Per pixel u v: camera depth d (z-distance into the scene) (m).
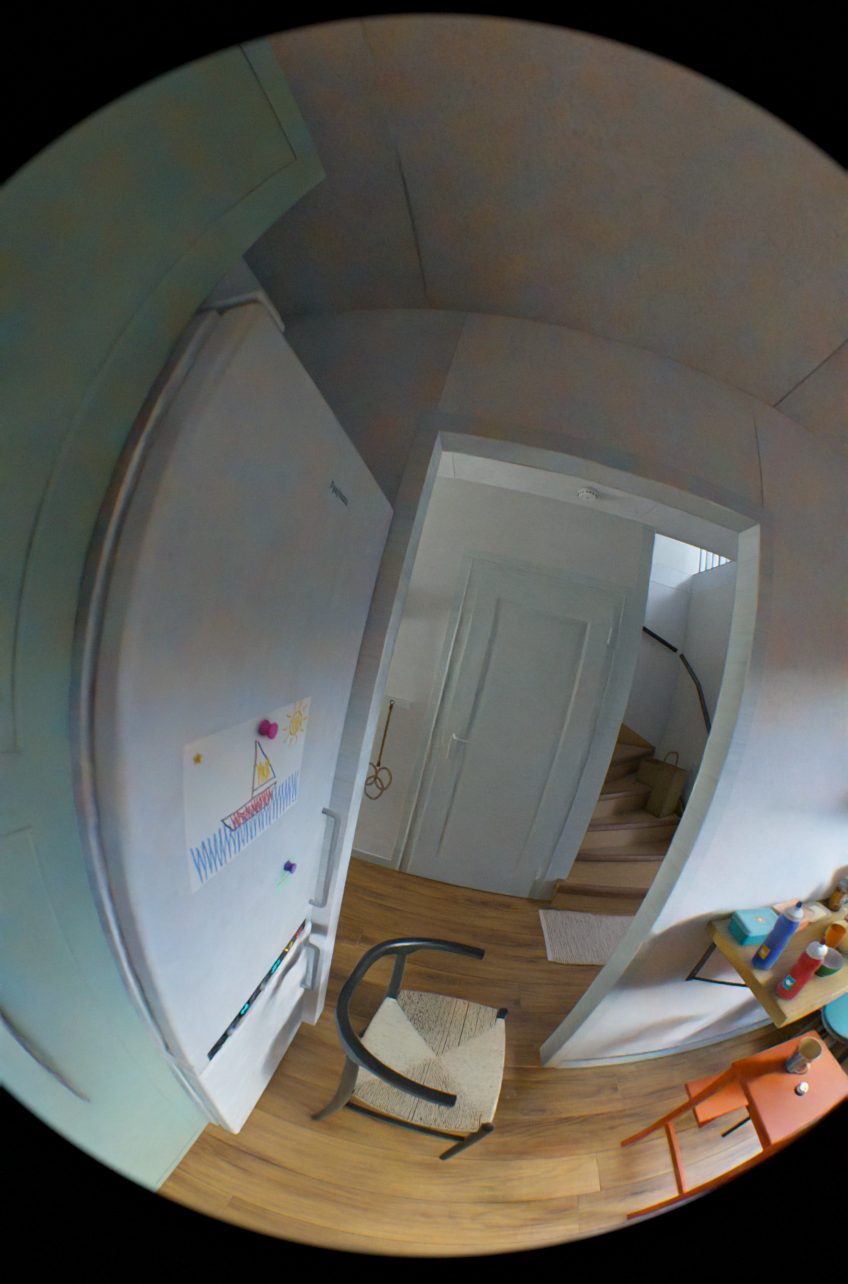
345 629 0.679
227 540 0.304
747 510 0.717
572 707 2.004
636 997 0.686
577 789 1.985
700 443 0.742
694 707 2.623
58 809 0.190
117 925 0.226
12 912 0.103
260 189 0.161
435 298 0.800
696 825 0.732
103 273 0.101
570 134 0.182
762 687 0.702
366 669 0.825
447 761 2.081
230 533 0.305
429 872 2.066
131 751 0.224
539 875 1.988
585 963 1.347
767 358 0.543
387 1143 0.326
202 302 0.211
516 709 2.046
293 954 0.666
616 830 2.091
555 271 0.602
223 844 0.370
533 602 2.054
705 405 0.739
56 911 0.154
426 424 0.830
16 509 0.133
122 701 0.215
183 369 0.229
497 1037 0.634
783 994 0.275
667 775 2.298
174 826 0.279
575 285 0.629
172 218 0.114
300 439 0.369
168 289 0.168
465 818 2.056
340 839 0.819
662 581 3.098
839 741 0.642
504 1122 0.431
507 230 0.505
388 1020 0.672
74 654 0.223
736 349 0.584
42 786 0.176
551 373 0.799
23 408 0.107
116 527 0.226
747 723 0.702
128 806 0.219
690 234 0.323
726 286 0.410
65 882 0.179
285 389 0.308
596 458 0.776
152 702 0.246
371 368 0.862
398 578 0.823
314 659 0.569
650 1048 0.642
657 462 0.755
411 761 2.127
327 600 0.569
